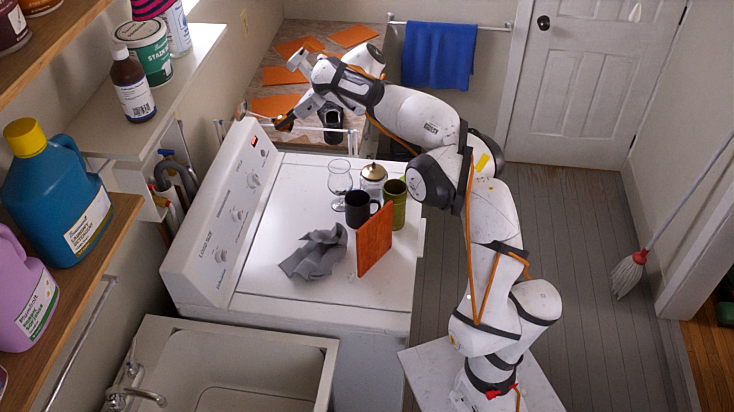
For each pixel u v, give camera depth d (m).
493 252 1.022
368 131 3.199
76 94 1.210
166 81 1.291
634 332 2.465
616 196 3.090
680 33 2.529
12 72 0.720
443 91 3.012
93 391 1.378
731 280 2.491
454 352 1.430
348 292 1.557
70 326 0.923
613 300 2.593
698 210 2.241
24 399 0.820
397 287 1.566
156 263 1.682
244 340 1.543
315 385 1.656
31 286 0.864
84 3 0.866
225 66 2.090
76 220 0.974
